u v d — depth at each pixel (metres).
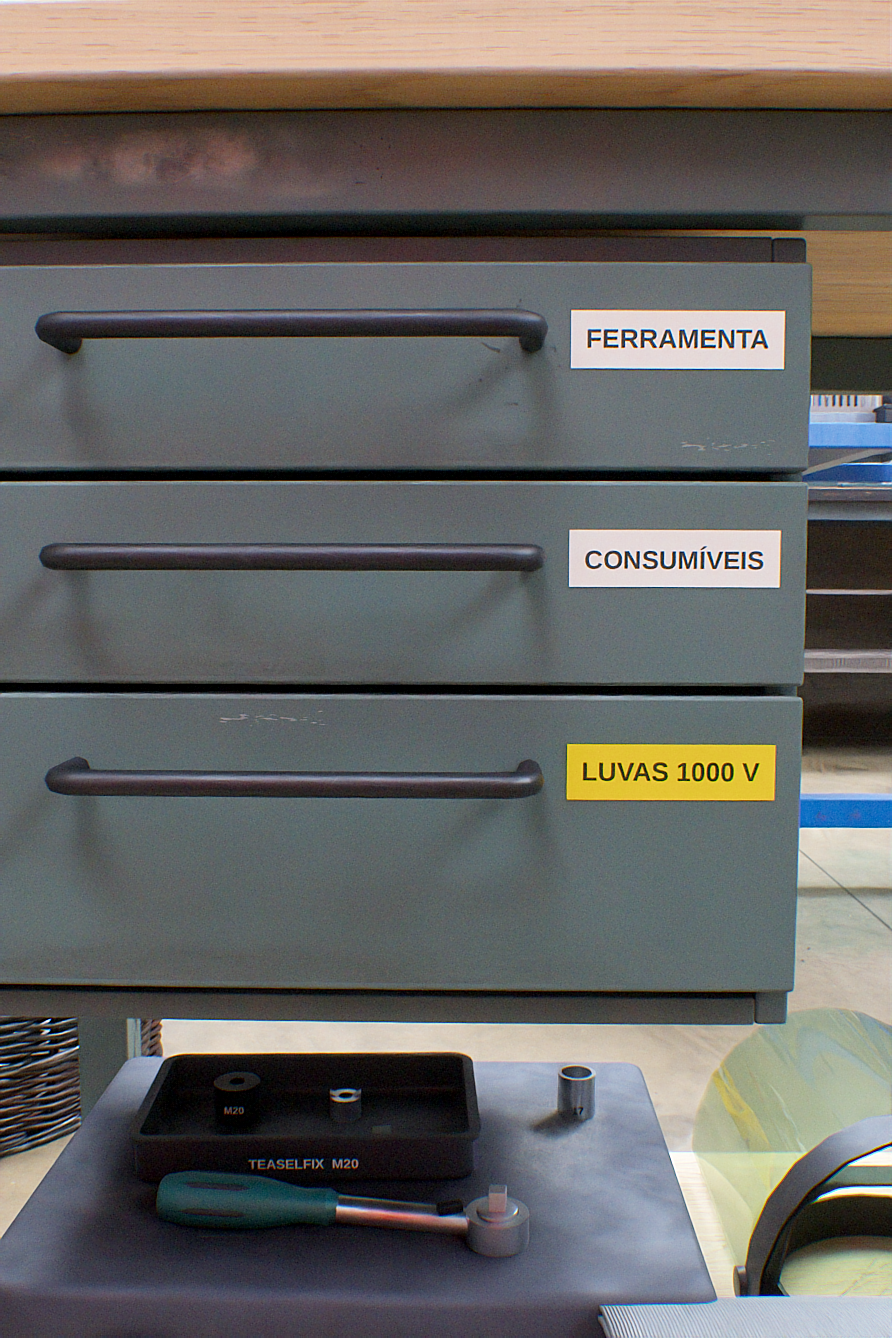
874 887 2.426
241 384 0.469
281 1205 0.643
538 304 0.464
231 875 0.485
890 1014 1.725
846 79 0.428
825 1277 0.803
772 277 0.462
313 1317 0.593
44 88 0.438
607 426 0.468
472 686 0.936
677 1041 1.629
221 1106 0.768
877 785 3.588
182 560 0.439
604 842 0.481
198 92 0.443
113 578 0.476
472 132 0.458
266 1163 0.700
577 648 0.475
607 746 0.477
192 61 0.428
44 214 0.464
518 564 0.437
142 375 0.469
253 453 0.471
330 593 0.475
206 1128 0.764
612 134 0.457
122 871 0.486
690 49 0.424
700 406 0.466
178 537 0.474
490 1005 0.505
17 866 0.486
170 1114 0.782
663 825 0.480
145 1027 1.469
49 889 0.487
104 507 0.474
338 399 0.469
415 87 0.439
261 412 0.470
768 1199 0.763
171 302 0.467
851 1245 0.842
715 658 0.474
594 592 0.473
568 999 0.504
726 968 0.484
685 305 0.463
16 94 0.443
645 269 0.462
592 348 0.465
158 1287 0.598
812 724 4.645
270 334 0.434
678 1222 0.661
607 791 0.479
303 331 0.432
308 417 0.469
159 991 0.509
